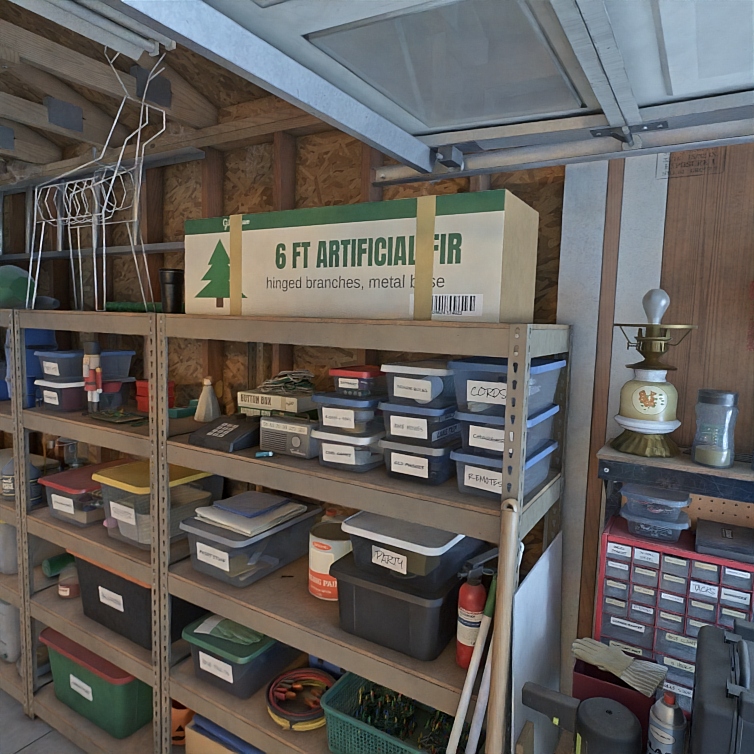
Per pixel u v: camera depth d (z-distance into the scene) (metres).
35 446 3.336
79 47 2.133
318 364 2.166
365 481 1.413
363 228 1.409
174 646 2.059
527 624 1.305
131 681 2.163
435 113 1.499
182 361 2.589
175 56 2.077
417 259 1.336
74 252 2.615
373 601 1.453
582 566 1.598
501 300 1.248
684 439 1.440
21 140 2.808
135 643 2.071
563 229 1.559
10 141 2.764
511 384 1.179
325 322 1.433
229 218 1.643
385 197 1.955
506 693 1.235
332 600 1.693
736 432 1.379
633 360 1.491
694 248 1.399
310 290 1.509
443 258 1.303
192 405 2.294
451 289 1.298
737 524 1.337
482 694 1.251
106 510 2.308
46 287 3.164
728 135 1.154
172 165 2.530
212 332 1.656
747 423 1.365
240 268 1.634
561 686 1.655
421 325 1.287
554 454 1.595
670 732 0.972
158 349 1.791
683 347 1.427
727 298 1.369
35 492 2.443
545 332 1.292
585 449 1.570
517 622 1.232
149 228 2.530
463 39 1.563
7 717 2.435
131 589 2.022
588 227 1.524
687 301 1.415
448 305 1.305
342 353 2.101
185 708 2.304
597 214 1.509
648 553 1.294
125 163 2.391
